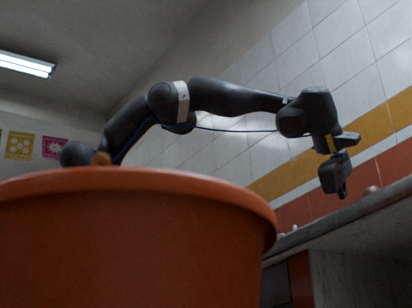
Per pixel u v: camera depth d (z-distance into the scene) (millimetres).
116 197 724
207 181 762
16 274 711
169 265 720
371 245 1555
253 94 1590
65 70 4222
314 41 2621
